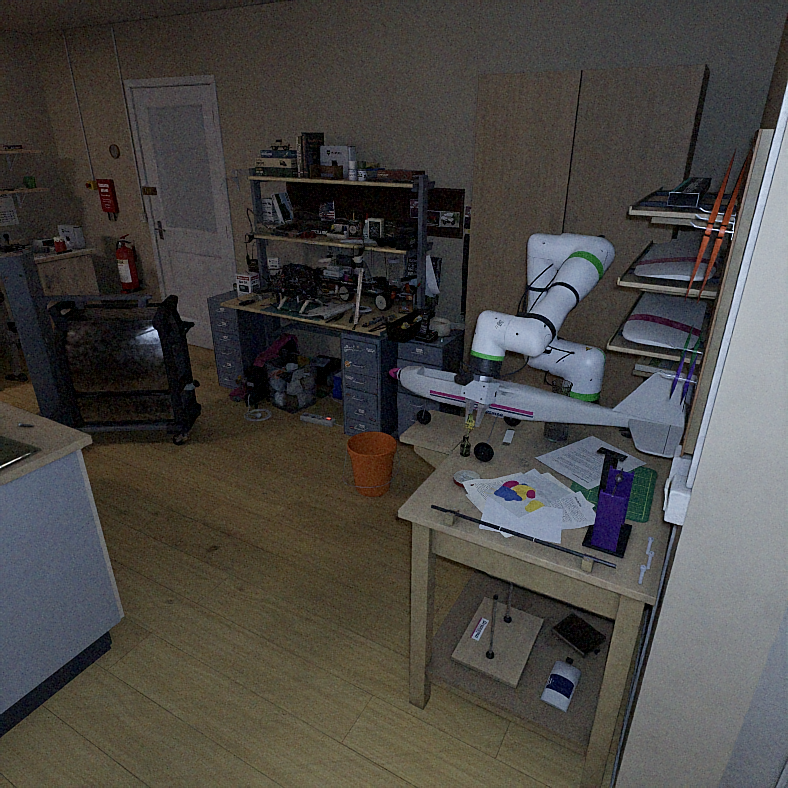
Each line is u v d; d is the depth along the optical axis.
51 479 1.766
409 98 3.344
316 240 3.534
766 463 0.993
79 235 4.777
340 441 3.537
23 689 1.828
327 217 3.652
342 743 1.783
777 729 1.441
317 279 3.397
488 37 3.018
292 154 3.562
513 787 1.665
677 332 1.588
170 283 4.968
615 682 1.452
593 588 1.407
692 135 2.451
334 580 2.436
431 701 1.917
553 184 2.768
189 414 3.562
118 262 4.945
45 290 4.557
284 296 3.842
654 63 2.705
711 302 1.973
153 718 1.857
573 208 2.769
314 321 3.355
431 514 1.552
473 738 1.800
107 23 4.237
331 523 2.791
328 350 4.351
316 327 4.272
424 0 3.109
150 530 2.737
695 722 1.257
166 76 4.169
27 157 4.866
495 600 1.740
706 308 1.904
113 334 3.205
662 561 1.384
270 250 4.277
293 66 3.638
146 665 2.042
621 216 2.677
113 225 5.061
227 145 4.122
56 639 1.897
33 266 3.187
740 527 1.055
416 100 3.328
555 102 2.636
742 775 1.541
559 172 2.735
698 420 1.119
